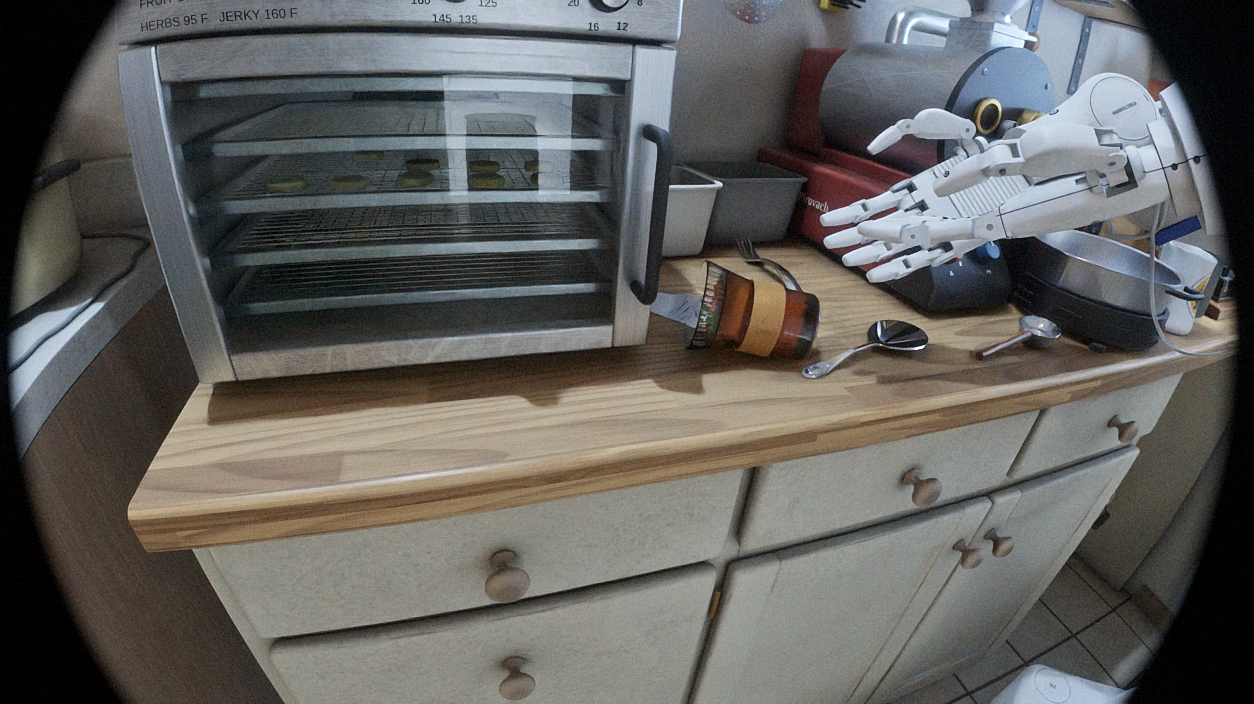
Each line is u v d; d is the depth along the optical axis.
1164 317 0.549
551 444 0.370
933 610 0.762
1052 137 0.222
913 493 0.515
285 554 0.357
